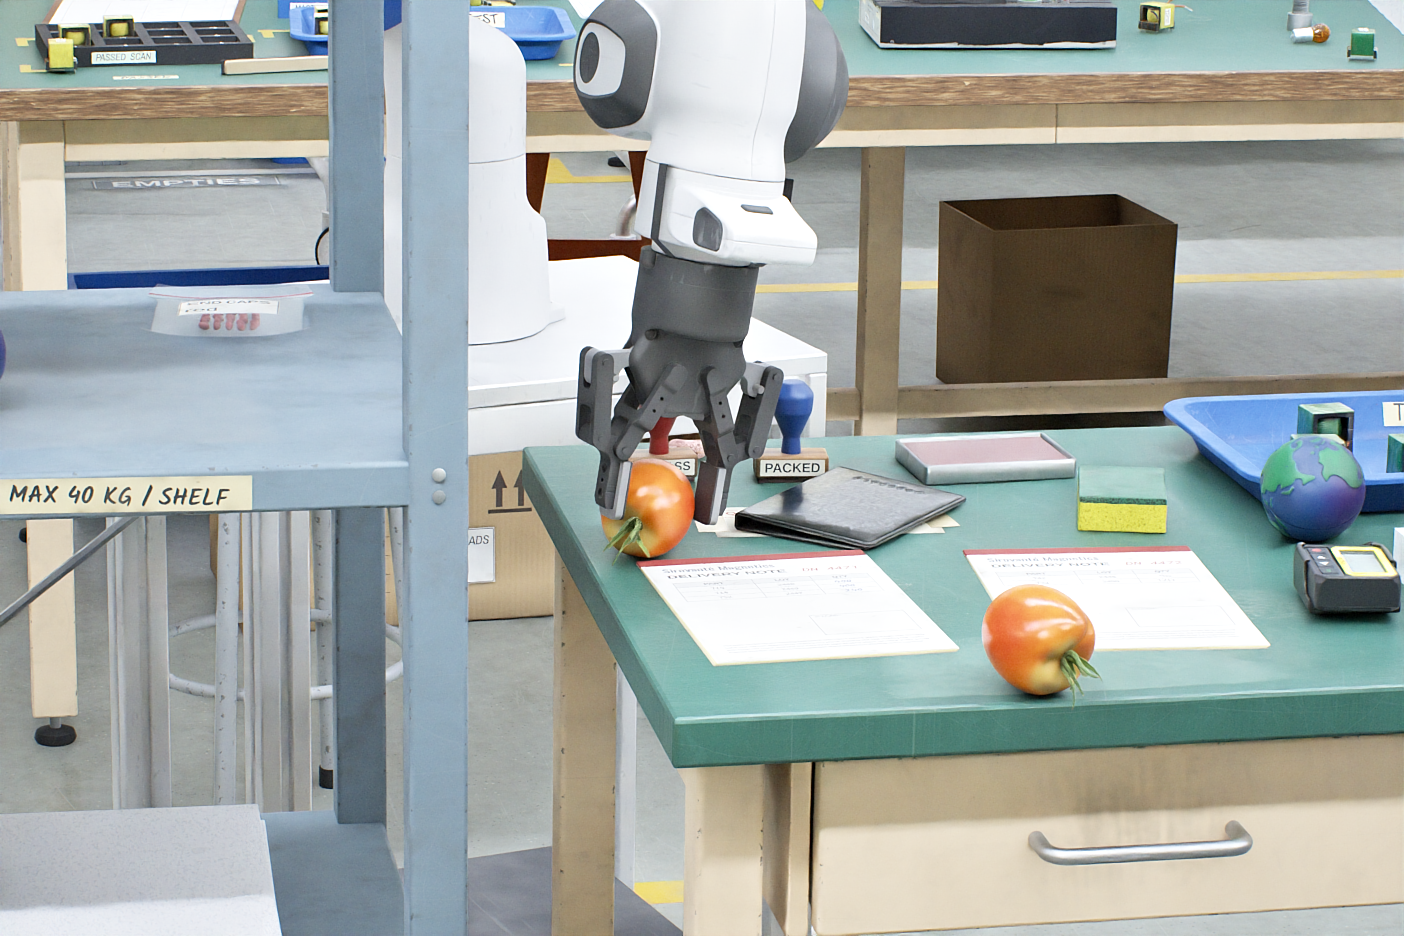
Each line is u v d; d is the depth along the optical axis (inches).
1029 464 107.46
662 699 89.29
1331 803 92.40
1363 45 179.31
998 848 91.06
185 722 179.61
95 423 92.88
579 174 306.17
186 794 170.46
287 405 94.84
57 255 170.40
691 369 98.35
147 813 104.24
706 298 96.98
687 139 96.43
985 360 236.12
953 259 240.27
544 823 167.91
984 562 99.74
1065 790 91.01
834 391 213.46
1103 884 91.80
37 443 91.04
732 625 94.28
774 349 123.24
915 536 102.19
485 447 118.63
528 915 130.83
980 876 91.15
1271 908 92.79
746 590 97.04
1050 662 89.07
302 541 116.66
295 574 116.81
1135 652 93.09
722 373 98.42
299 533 116.56
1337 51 182.38
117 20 174.75
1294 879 92.72
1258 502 105.90
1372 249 284.82
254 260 274.19
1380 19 192.18
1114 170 311.93
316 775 173.13
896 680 90.74
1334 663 92.54
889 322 212.40
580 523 102.77
